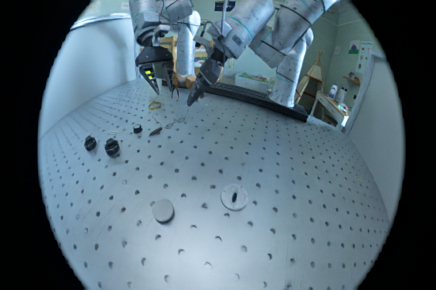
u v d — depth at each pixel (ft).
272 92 2.311
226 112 1.985
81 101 1.977
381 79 1.020
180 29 2.158
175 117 1.727
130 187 0.876
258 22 0.871
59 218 0.448
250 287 0.512
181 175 1.043
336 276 0.461
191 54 2.430
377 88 1.183
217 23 0.832
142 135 1.368
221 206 0.886
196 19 2.029
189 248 0.652
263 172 1.163
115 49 2.392
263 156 1.326
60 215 0.470
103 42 1.952
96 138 1.228
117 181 0.885
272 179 1.110
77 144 1.090
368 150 1.449
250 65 10.812
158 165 1.085
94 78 2.142
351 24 3.903
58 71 1.055
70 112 1.729
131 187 0.878
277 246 0.690
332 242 0.662
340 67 6.336
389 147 0.910
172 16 1.173
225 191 0.958
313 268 0.551
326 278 0.476
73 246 0.389
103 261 0.442
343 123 3.973
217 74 1.032
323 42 7.256
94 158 1.001
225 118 1.835
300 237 0.726
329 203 0.929
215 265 0.598
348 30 4.486
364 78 1.480
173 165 1.109
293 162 1.305
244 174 1.125
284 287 0.495
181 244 0.662
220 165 1.175
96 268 0.387
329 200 0.953
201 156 1.232
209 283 0.520
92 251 0.450
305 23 0.842
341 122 4.059
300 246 0.678
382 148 1.082
